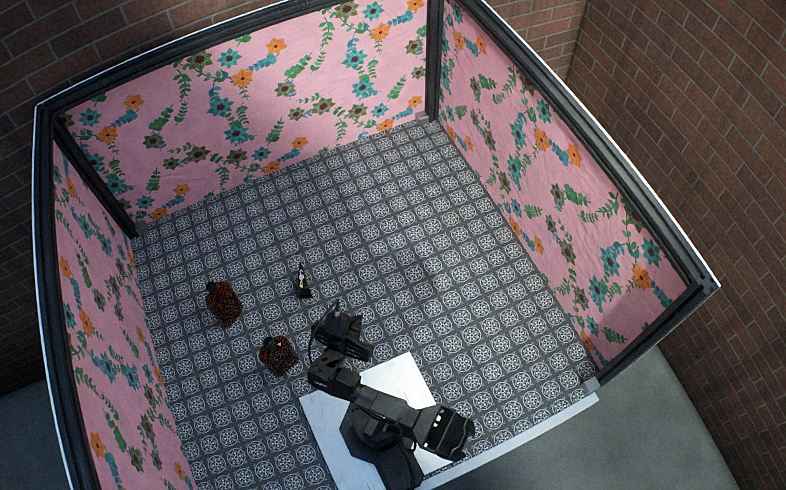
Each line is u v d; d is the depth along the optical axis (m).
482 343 1.552
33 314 1.962
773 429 1.709
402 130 1.970
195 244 1.746
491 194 1.801
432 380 1.500
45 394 2.353
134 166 1.558
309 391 1.490
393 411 1.071
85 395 0.945
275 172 1.889
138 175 1.597
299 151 1.867
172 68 1.344
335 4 1.373
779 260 1.496
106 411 1.012
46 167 1.078
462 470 1.366
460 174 1.862
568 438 2.238
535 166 1.431
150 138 1.503
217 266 1.702
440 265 1.686
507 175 1.624
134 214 1.727
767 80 1.288
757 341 1.713
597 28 1.972
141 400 1.255
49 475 2.126
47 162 1.092
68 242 1.173
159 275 1.689
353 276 1.674
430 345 1.554
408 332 1.576
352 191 1.837
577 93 2.312
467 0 1.314
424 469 1.358
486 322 1.585
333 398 1.467
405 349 1.550
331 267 1.692
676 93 1.713
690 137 1.736
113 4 1.163
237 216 1.798
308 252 1.721
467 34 1.479
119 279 1.485
